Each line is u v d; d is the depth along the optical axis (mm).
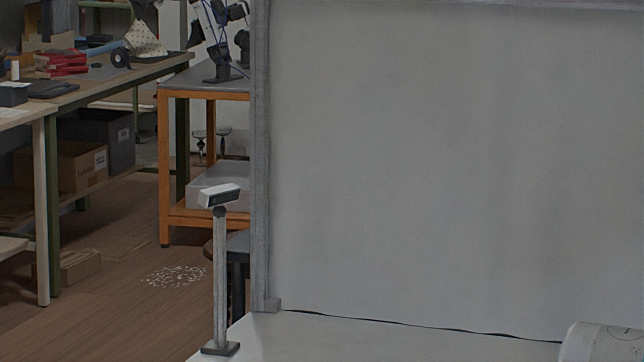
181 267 6470
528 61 3097
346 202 3283
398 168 3236
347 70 3221
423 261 3253
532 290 3188
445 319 3270
